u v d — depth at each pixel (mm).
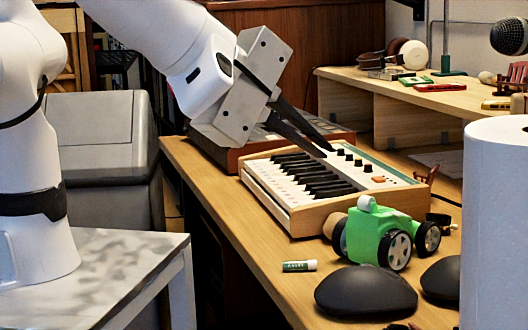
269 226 1207
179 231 3431
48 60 1067
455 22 1802
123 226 2063
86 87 3556
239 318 2202
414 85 1541
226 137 806
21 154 1040
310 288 954
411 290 885
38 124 1042
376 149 1709
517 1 1565
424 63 1846
